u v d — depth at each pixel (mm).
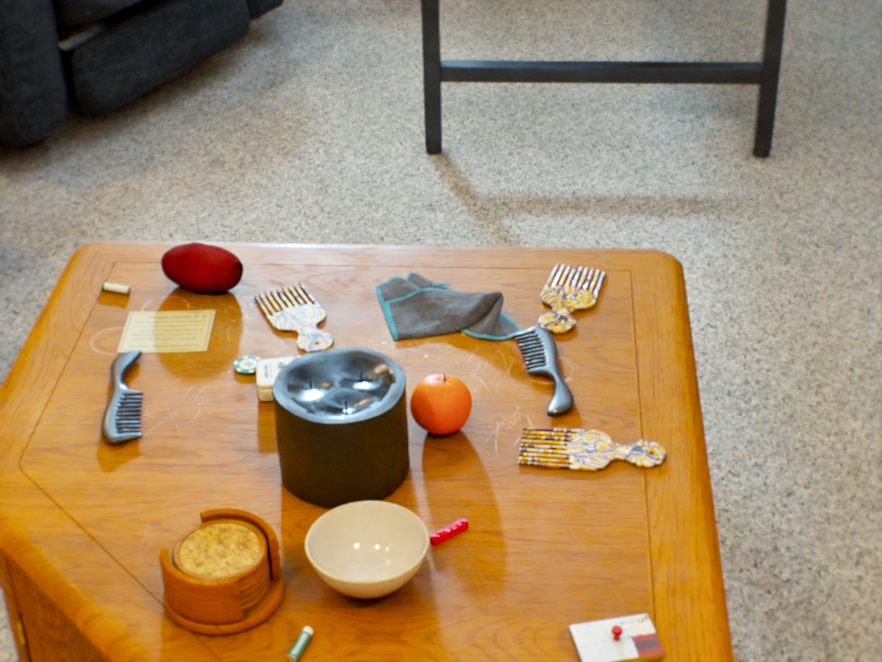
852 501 2460
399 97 3801
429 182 3416
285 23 4227
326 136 3623
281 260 2210
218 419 1888
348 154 3541
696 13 4228
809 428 2625
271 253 2228
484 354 1996
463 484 1771
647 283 2137
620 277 2152
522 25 4180
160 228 3263
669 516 1716
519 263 2190
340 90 3843
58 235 3247
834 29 4112
